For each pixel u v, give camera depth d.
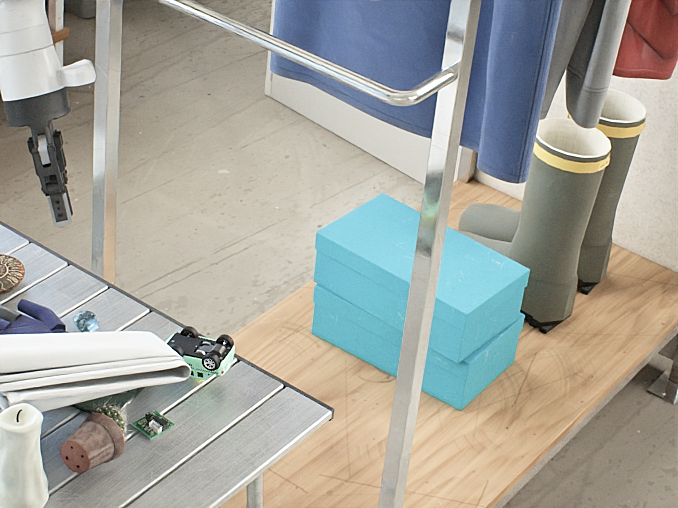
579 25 2.269
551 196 2.697
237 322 3.135
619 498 2.825
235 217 3.437
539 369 2.747
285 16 2.345
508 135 2.183
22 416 1.644
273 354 2.708
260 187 3.545
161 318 1.979
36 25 1.891
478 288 2.580
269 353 2.709
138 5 4.213
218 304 3.177
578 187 2.675
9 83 1.895
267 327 2.767
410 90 1.752
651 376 3.125
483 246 2.681
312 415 1.857
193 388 1.875
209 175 3.564
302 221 3.450
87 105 3.761
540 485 2.834
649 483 2.866
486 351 2.619
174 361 1.780
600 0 2.291
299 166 3.633
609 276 3.001
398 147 3.634
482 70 2.217
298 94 3.803
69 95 3.791
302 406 1.869
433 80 1.777
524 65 2.127
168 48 4.033
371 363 2.709
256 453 1.793
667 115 2.919
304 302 2.838
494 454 2.554
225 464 1.773
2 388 1.698
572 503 2.803
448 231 2.708
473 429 2.600
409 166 3.631
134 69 3.926
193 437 1.804
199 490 1.735
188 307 3.158
